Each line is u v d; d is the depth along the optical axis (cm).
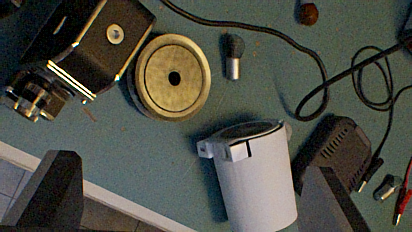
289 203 56.6
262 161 53.5
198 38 56.1
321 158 63.9
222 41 57.7
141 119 53.8
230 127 58.5
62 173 14.0
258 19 59.8
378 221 75.8
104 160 52.3
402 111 75.3
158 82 50.8
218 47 57.5
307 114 65.7
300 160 64.5
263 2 59.9
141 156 54.4
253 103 61.1
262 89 61.5
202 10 55.9
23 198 12.6
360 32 68.7
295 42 62.5
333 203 14.0
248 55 59.8
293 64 63.5
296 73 63.9
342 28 66.9
